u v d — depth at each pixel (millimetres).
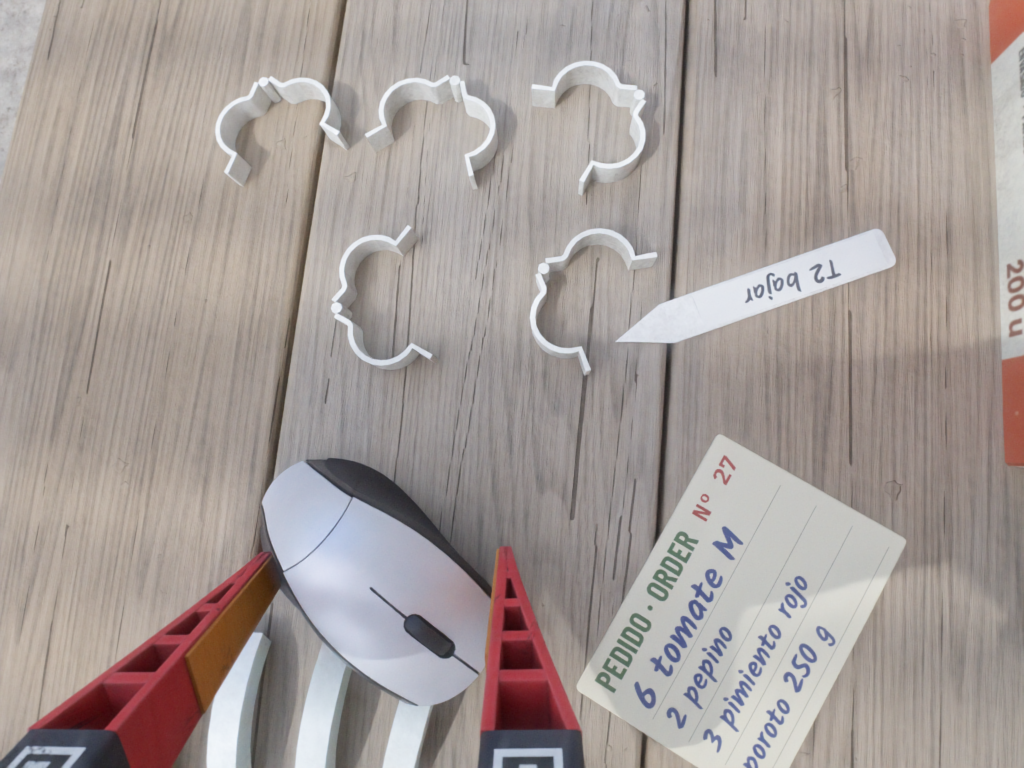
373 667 159
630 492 199
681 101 230
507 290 213
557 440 203
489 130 222
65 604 209
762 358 202
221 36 238
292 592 161
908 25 215
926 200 205
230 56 237
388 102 218
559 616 195
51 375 222
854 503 192
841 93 213
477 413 207
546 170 218
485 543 200
